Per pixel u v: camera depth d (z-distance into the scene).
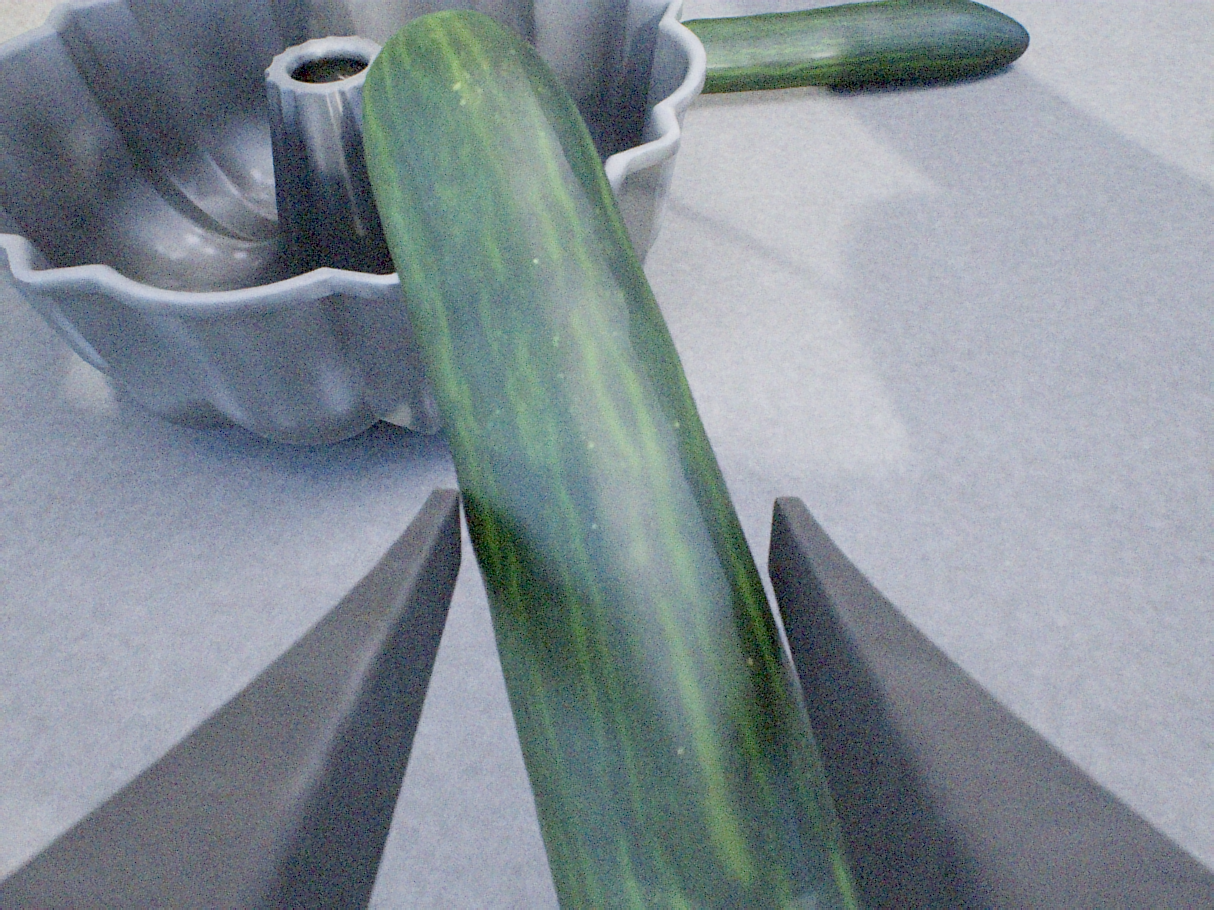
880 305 0.368
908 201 0.414
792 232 0.404
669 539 0.112
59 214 0.348
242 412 0.285
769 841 0.101
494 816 0.241
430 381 0.134
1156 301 0.354
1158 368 0.334
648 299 0.129
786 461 0.312
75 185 0.372
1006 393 0.328
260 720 0.071
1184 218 0.385
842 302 0.370
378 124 0.139
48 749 0.259
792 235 0.403
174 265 0.398
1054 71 0.484
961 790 0.065
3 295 0.408
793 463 0.312
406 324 0.256
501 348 0.123
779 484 0.306
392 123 0.136
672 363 0.125
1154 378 0.331
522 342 0.122
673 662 0.106
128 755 0.255
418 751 0.253
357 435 0.337
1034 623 0.269
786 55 0.459
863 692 0.083
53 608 0.294
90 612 0.292
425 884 0.231
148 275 0.385
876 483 0.305
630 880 0.104
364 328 0.261
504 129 0.128
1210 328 0.344
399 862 0.235
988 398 0.327
